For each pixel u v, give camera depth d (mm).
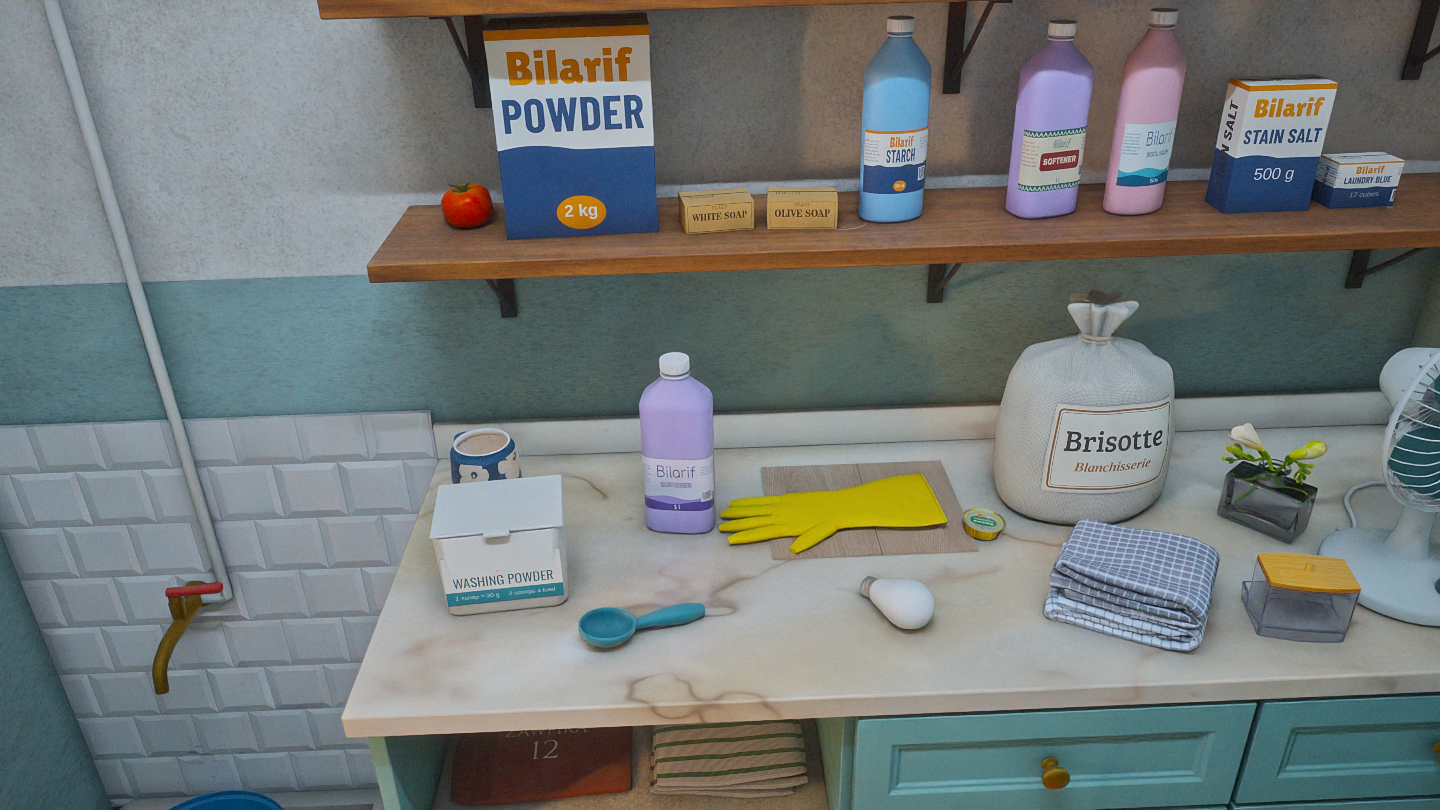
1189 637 1215
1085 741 1229
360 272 1516
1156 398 1373
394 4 1131
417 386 1602
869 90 1287
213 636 1796
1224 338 1611
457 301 1541
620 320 1563
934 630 1268
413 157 1443
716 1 1141
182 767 1933
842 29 1384
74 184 1444
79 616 1767
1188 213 1364
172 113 1405
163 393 1559
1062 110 1294
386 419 1615
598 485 1570
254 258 1501
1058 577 1267
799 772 1415
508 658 1242
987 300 1569
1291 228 1305
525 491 1328
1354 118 1462
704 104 1423
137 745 1904
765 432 1643
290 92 1397
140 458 1632
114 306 1526
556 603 1319
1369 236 1293
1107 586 1234
